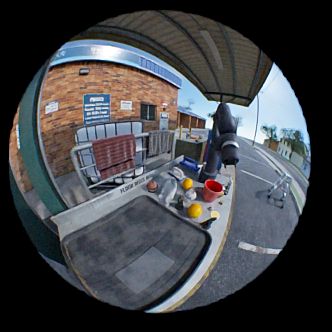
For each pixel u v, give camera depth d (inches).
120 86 82.86
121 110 98.96
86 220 10.58
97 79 58.34
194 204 13.64
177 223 12.53
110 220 11.88
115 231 10.28
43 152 5.77
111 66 59.49
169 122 178.15
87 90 57.25
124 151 27.65
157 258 7.22
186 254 7.59
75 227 8.40
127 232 10.54
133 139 28.93
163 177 24.98
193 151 58.03
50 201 6.46
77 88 47.30
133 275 4.49
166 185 18.41
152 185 18.69
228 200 16.22
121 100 93.00
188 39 18.09
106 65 54.48
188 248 8.42
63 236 5.51
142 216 13.60
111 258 6.11
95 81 58.10
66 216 8.40
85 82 50.30
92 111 72.88
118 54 50.03
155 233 10.89
